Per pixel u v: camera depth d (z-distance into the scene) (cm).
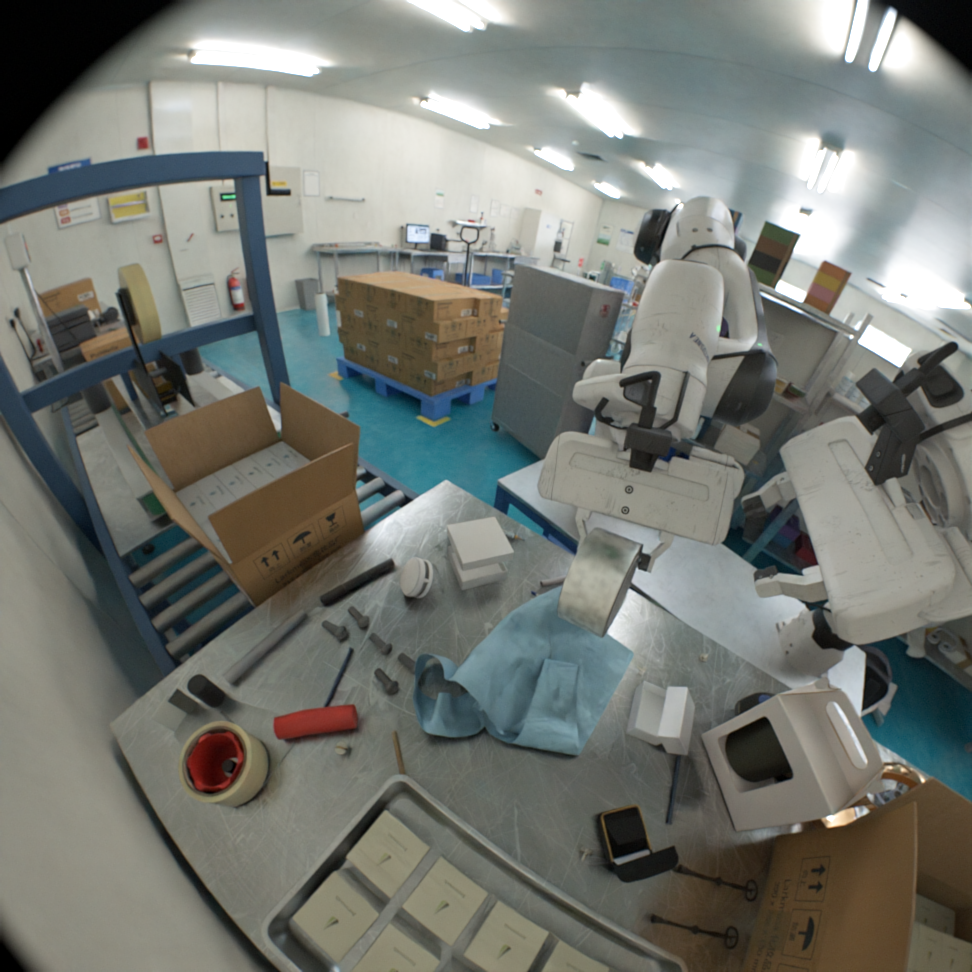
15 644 24.0
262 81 185.6
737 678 57.7
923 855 25.8
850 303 662.1
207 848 28.0
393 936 24.4
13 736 16.5
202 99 165.0
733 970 27.8
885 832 23.8
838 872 26.9
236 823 30.8
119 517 68.1
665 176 433.6
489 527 60.8
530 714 45.7
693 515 32.4
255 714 39.5
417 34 140.4
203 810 30.4
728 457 31.8
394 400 256.0
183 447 58.7
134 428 92.5
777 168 246.8
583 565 31.5
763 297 148.5
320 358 294.4
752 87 133.0
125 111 119.6
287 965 20.7
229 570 54.6
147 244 221.4
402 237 474.0
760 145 214.0
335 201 357.9
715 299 27.7
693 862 37.0
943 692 157.8
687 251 39.1
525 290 173.4
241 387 121.6
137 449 74.9
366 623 51.7
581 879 34.6
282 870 29.1
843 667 77.0
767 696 48.6
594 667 53.9
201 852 27.5
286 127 248.9
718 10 75.1
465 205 523.4
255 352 289.0
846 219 285.4
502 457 226.4
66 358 106.8
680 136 262.3
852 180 191.6
